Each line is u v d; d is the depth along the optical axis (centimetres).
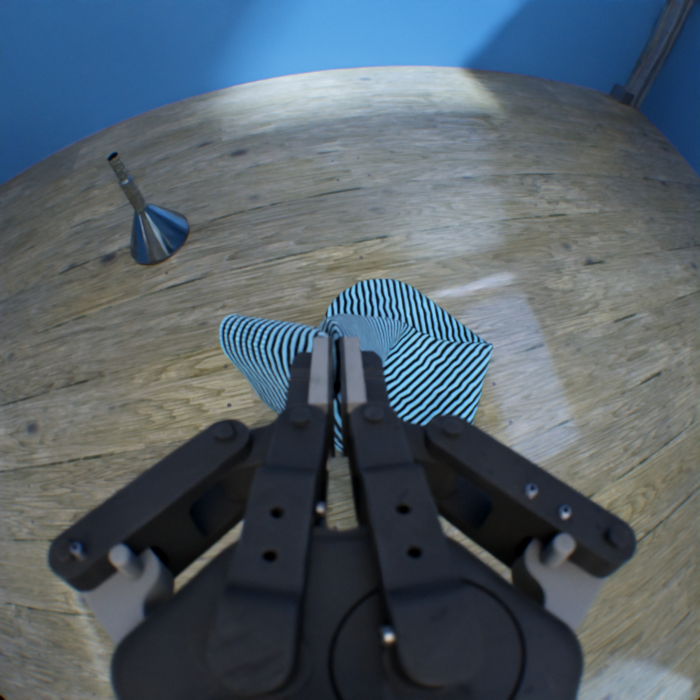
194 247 29.9
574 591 5.1
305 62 41.4
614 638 17.3
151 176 33.9
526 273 29.9
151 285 28.3
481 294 28.8
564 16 35.0
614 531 5.3
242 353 17.3
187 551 7.1
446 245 30.6
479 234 31.3
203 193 32.5
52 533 19.6
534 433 24.5
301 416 8.6
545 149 38.1
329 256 29.7
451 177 34.2
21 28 17.2
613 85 49.2
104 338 26.3
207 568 5.4
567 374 26.4
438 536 5.5
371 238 30.6
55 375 24.8
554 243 31.6
